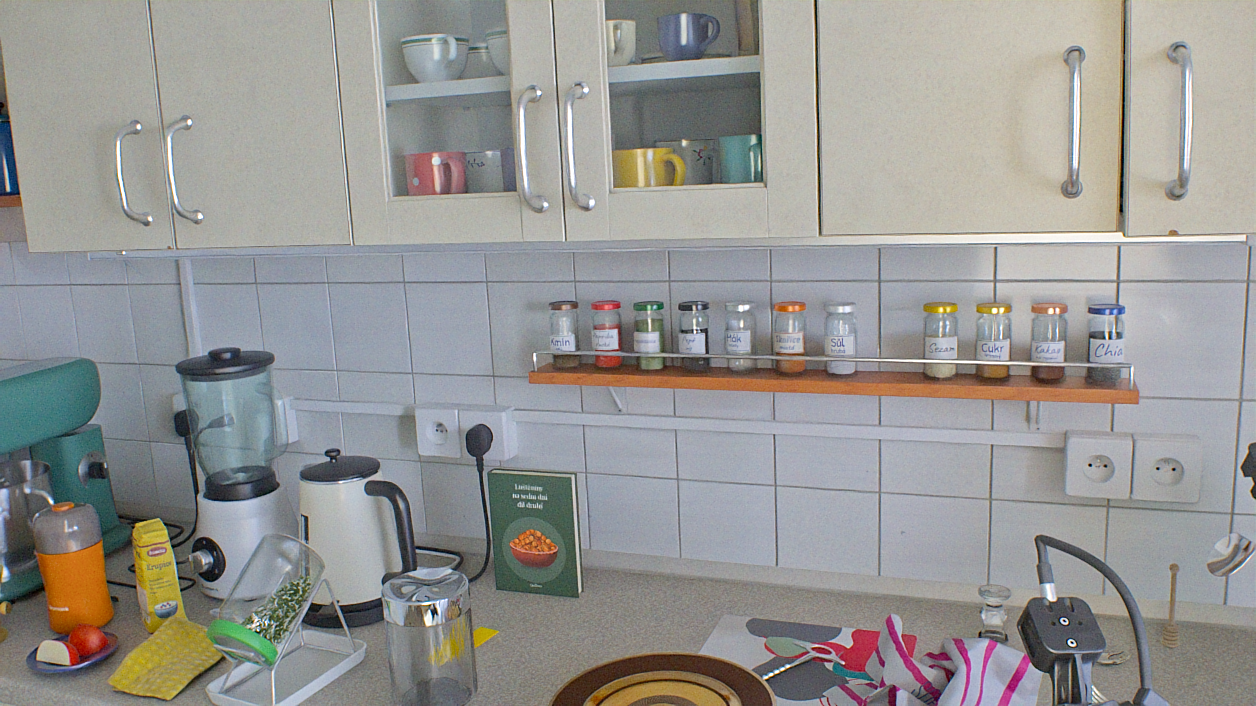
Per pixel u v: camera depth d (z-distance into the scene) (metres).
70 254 1.970
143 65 1.405
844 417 1.494
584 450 1.657
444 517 1.775
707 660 1.316
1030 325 1.379
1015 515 1.434
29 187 1.526
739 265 1.505
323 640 1.431
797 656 1.342
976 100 1.041
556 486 1.539
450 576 1.282
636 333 1.519
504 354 1.672
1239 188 0.961
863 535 1.518
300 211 1.358
